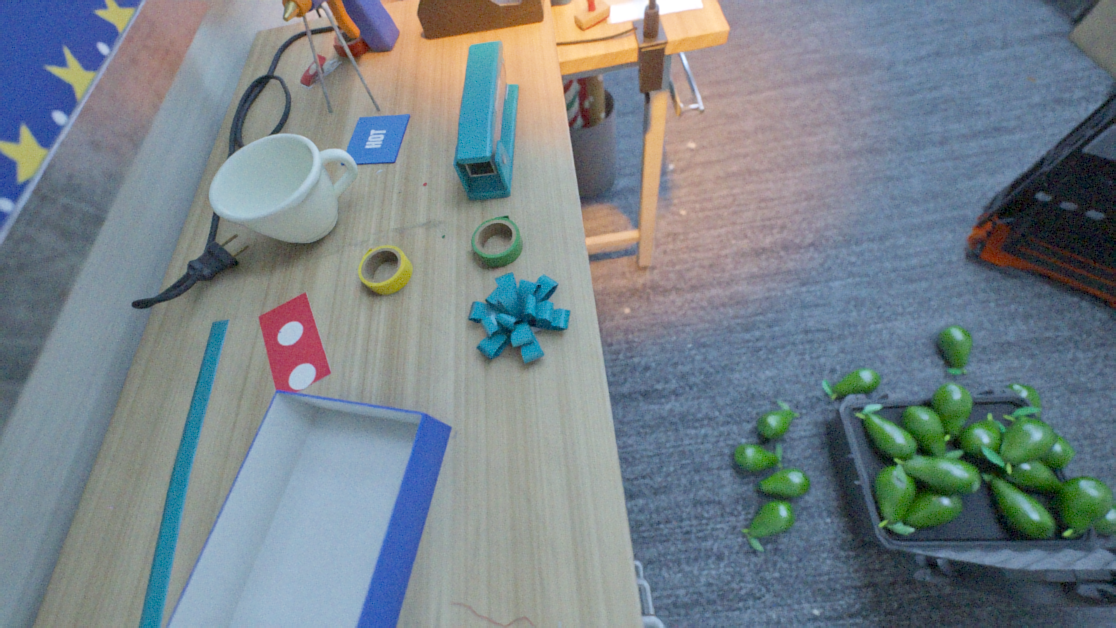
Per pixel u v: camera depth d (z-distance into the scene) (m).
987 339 1.145
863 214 1.360
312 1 0.389
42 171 0.186
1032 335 1.135
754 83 1.677
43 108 0.219
